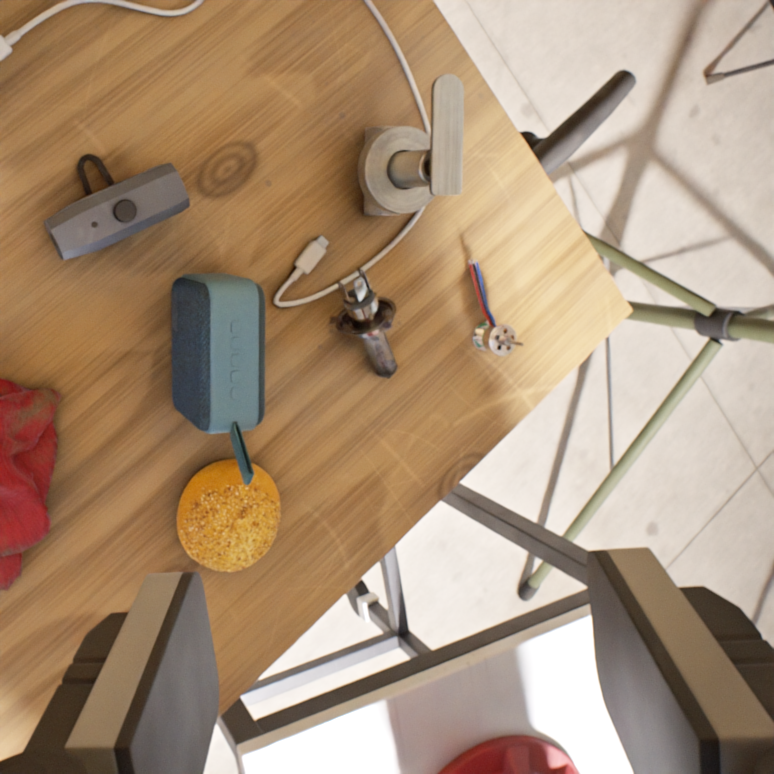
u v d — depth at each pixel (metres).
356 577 0.615
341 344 0.596
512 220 0.628
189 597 0.108
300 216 0.578
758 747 0.069
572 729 0.803
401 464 0.618
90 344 0.544
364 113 0.586
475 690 0.766
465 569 1.673
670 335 1.774
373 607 1.499
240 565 0.555
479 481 1.665
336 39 0.575
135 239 0.547
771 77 1.799
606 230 1.703
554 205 0.638
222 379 0.491
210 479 0.552
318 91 0.575
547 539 0.949
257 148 0.565
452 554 1.661
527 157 0.627
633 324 1.743
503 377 0.637
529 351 0.642
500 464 1.676
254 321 0.494
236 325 0.490
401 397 0.613
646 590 0.092
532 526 0.984
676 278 1.766
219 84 0.554
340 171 0.584
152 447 0.562
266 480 0.564
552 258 0.641
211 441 0.574
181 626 0.103
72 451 0.546
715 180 1.776
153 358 0.557
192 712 0.103
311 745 0.721
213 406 0.491
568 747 0.804
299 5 0.566
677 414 1.798
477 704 0.768
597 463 1.746
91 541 0.555
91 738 0.082
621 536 1.782
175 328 0.538
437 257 0.612
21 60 0.517
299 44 0.568
